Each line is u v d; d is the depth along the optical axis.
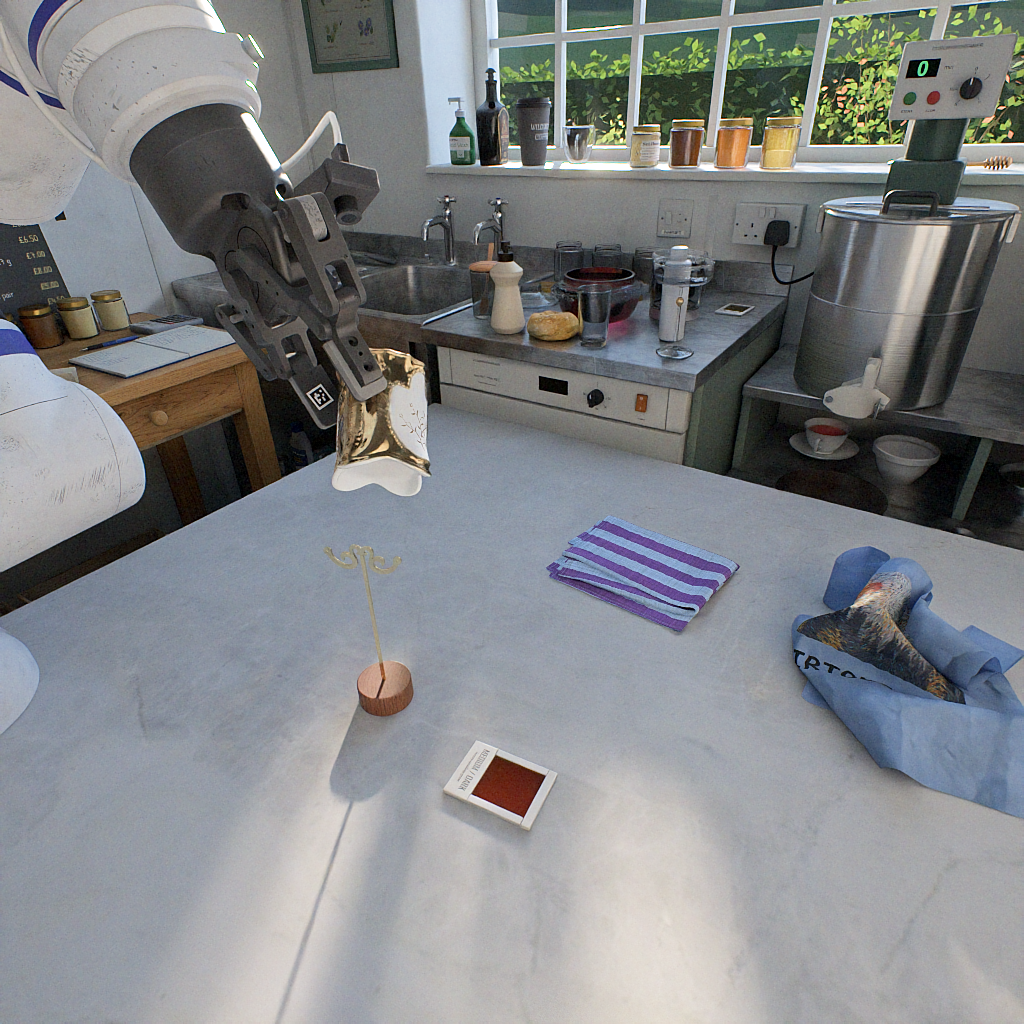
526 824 0.554
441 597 0.824
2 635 0.698
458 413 1.328
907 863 0.523
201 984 0.464
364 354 0.380
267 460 1.729
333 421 0.428
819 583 0.828
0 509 0.627
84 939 0.492
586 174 1.684
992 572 0.838
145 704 0.687
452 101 1.861
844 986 0.452
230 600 0.831
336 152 0.432
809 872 0.519
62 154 0.437
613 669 0.710
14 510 0.637
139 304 1.853
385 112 1.954
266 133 2.032
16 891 0.524
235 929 0.494
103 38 0.328
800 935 0.480
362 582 0.855
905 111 1.109
